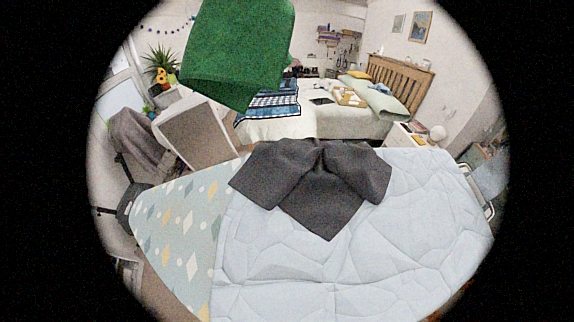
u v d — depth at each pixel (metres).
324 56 2.961
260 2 0.068
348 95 1.117
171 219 0.171
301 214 0.189
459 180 0.210
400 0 0.531
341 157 0.227
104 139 0.385
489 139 0.483
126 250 0.452
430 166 0.250
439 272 0.095
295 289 0.120
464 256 0.090
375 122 1.152
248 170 0.249
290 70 2.964
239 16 0.073
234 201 0.205
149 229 0.147
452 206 0.168
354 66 1.999
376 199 0.193
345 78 1.715
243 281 0.123
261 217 0.188
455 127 0.586
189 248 0.143
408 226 0.163
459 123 0.541
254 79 0.128
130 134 0.496
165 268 0.110
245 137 1.241
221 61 0.097
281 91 1.439
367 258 0.141
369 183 0.198
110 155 0.476
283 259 0.148
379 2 0.842
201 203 0.200
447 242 0.124
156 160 0.757
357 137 1.284
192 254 0.138
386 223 0.173
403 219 0.173
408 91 1.015
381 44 1.247
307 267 0.140
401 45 0.915
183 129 0.711
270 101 1.216
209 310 0.085
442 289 0.071
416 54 0.771
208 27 0.067
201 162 0.978
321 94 1.385
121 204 0.450
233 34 0.084
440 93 0.664
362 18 1.942
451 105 0.583
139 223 0.148
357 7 1.726
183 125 0.695
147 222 0.155
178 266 0.119
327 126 1.196
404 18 0.655
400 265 0.125
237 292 0.112
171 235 0.151
